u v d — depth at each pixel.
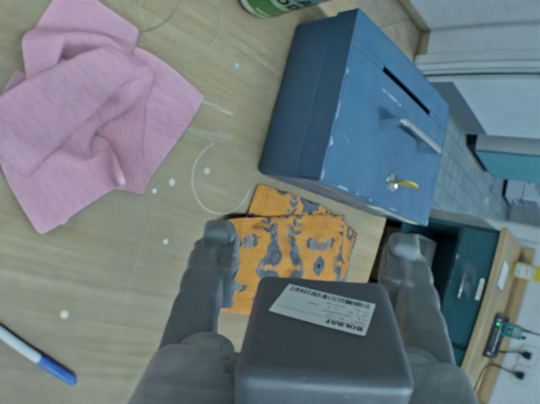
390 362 0.062
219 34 0.365
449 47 2.227
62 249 0.295
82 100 0.249
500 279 1.358
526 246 1.621
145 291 0.353
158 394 0.078
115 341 0.337
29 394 0.281
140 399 0.076
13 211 0.264
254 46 0.396
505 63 1.932
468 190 3.383
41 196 0.275
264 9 0.357
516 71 1.954
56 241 0.291
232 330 0.433
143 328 0.356
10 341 0.260
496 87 2.154
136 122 0.313
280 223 0.447
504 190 4.392
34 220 0.271
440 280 1.895
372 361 0.063
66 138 0.255
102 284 0.323
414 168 0.477
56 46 0.237
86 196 0.300
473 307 1.362
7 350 0.267
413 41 2.361
